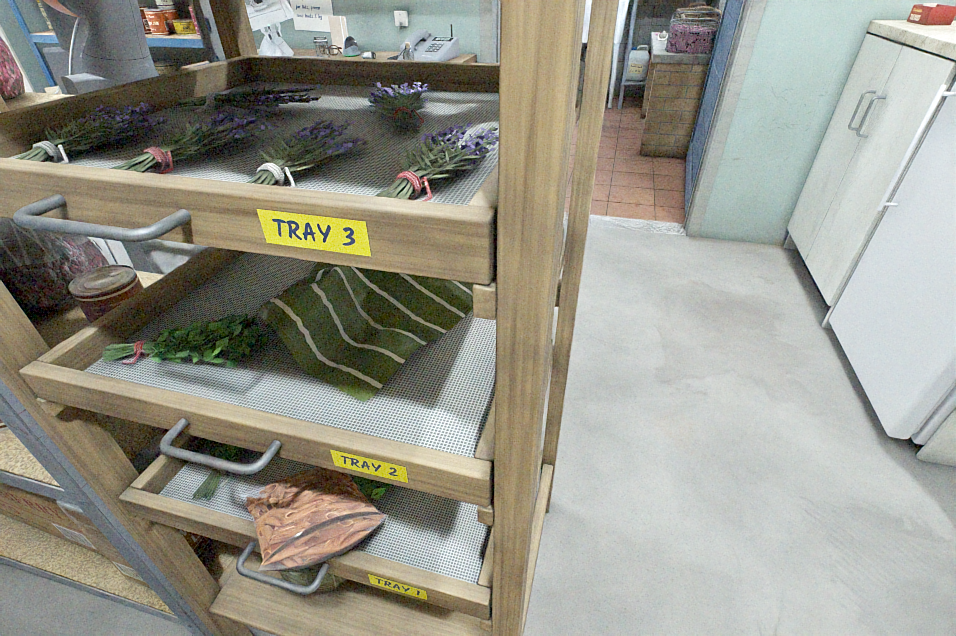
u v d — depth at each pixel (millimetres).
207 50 724
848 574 1054
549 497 1136
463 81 636
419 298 613
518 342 285
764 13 1787
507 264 255
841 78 1836
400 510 633
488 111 554
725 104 1983
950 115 1251
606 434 1371
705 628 972
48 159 408
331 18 2111
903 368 1277
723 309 1852
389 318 593
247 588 848
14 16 2411
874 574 1053
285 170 359
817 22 1762
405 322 591
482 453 398
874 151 1556
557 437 1007
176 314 617
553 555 1094
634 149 3427
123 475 626
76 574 955
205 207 292
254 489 661
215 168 409
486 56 2120
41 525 993
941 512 1169
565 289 792
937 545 1104
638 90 4718
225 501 647
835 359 1615
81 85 1286
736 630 968
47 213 334
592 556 1091
